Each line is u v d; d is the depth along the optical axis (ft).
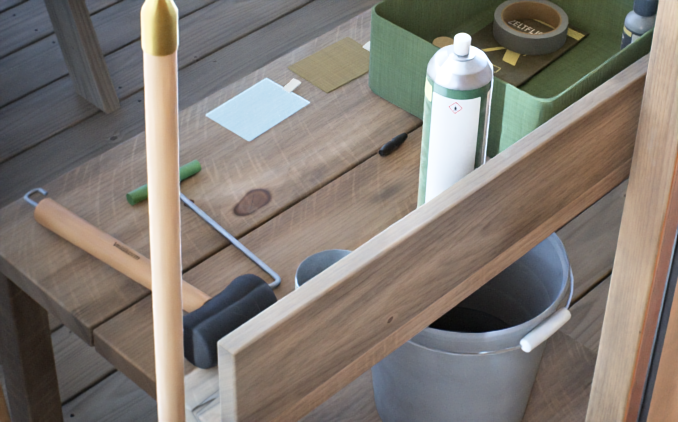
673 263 5.394
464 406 6.543
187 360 4.751
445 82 4.907
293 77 5.999
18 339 5.393
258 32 10.554
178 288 4.049
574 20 6.422
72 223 5.086
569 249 8.954
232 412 4.403
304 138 5.694
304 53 6.135
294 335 4.452
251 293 4.767
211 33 10.507
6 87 9.863
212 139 5.653
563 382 7.198
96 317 4.872
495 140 5.594
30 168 9.222
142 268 4.916
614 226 9.145
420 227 4.740
